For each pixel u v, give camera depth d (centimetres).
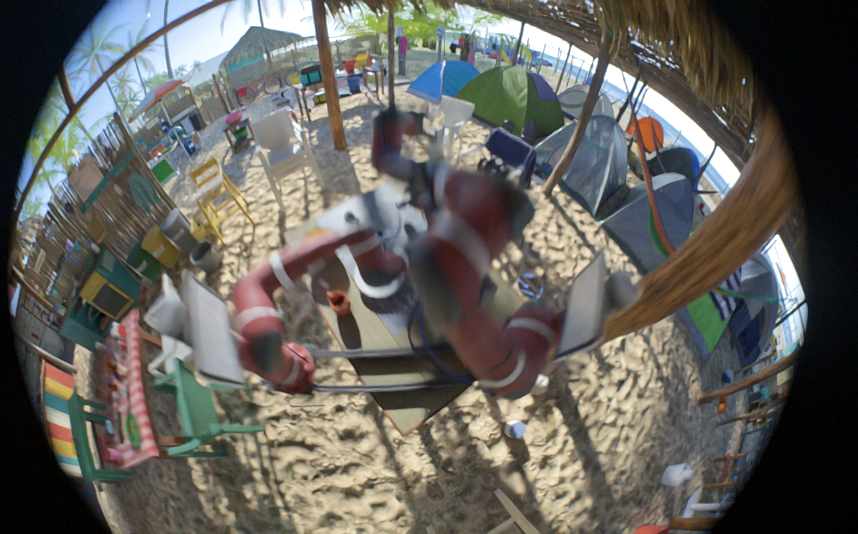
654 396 115.5
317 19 136.8
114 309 128.8
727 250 21.2
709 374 100.2
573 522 69.1
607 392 129.9
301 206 238.8
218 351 36.6
